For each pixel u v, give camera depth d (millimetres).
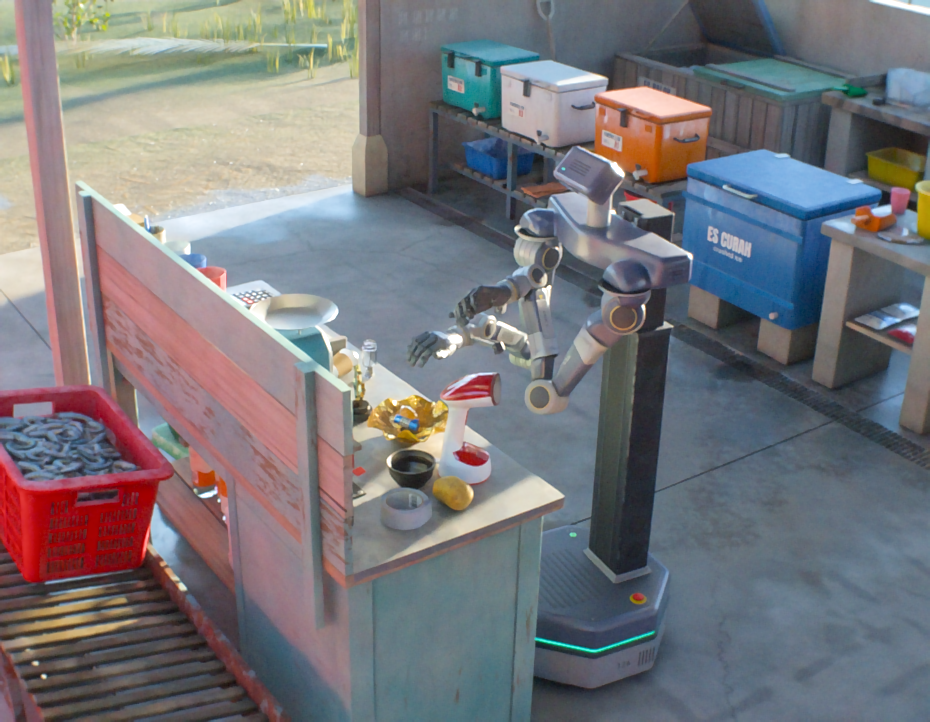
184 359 3225
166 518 4383
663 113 5889
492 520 2908
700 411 5147
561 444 4892
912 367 4932
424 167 7732
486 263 6588
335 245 6800
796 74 7443
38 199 3742
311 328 3374
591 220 3191
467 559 2963
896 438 4982
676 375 5441
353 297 6163
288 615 3126
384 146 7478
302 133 8780
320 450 2649
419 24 7321
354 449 2663
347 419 2528
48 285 3867
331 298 6149
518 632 3163
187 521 3880
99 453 3409
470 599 3022
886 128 7134
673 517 4432
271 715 2884
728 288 5644
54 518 3173
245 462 3033
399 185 7678
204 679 2992
